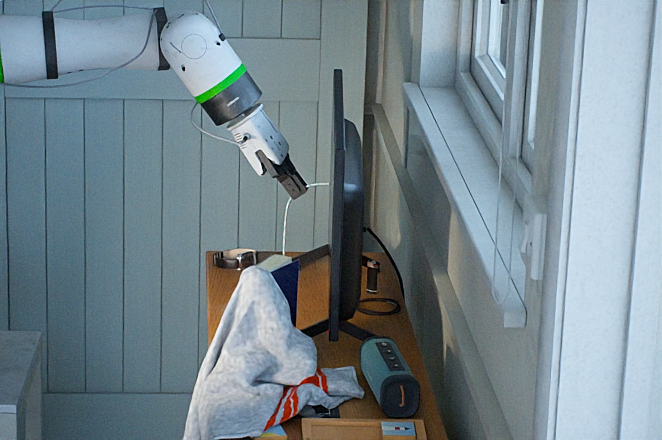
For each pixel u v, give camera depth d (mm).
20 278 4395
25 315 4422
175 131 4316
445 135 3381
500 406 2764
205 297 4440
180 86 4277
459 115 3515
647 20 2177
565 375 2302
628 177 2232
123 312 4441
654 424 2329
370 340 3144
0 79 3464
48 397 4478
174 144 4325
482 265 2742
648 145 2209
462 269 3137
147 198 4359
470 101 3518
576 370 2301
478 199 3027
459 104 3591
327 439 2921
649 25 2179
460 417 3091
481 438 2879
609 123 2211
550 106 2415
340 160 3102
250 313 3090
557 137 2246
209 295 3512
